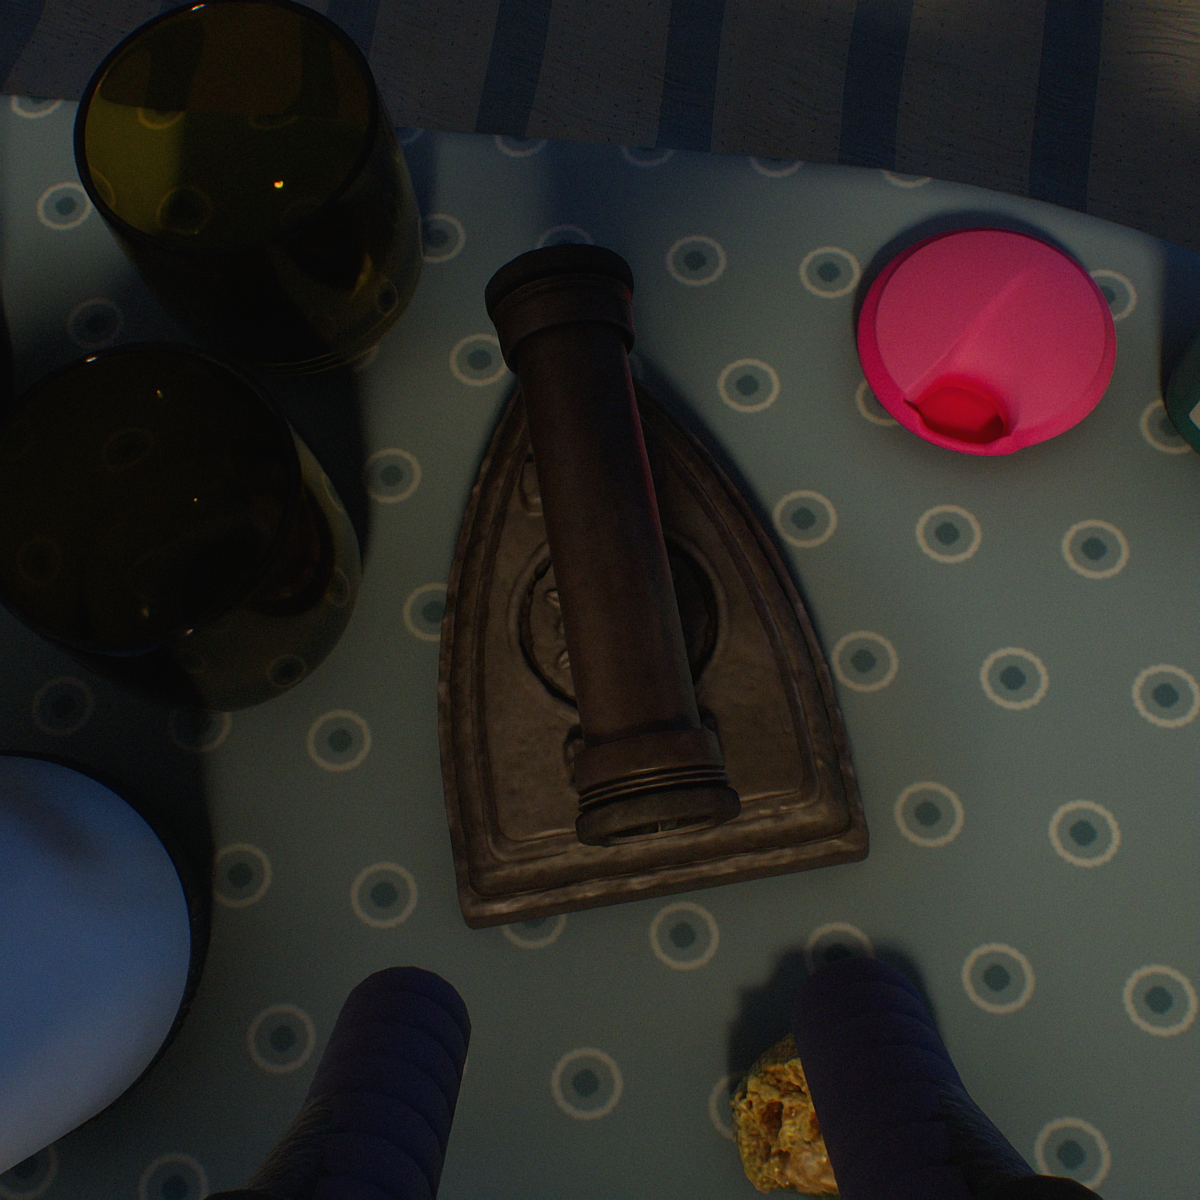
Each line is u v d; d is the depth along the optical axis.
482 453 0.405
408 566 0.396
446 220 0.428
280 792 0.379
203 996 0.364
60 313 0.428
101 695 0.390
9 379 0.419
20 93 0.857
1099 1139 0.340
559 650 0.349
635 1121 0.348
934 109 0.821
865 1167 0.114
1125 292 0.406
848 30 0.841
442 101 0.845
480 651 0.353
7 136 0.448
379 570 0.396
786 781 0.336
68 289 0.430
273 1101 0.355
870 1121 0.119
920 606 0.383
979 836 0.363
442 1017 0.139
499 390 0.410
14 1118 0.237
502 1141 0.349
